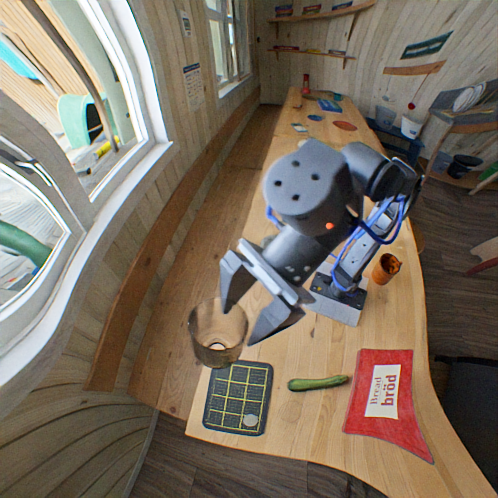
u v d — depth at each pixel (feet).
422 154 8.180
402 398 1.305
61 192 1.518
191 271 3.739
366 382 1.473
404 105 6.700
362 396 1.399
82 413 1.705
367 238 1.596
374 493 2.558
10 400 1.231
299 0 5.155
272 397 1.747
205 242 4.097
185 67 2.716
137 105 2.375
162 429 3.145
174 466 2.763
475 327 3.875
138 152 2.726
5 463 1.353
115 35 1.706
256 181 5.105
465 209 6.546
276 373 1.887
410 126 6.567
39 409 1.388
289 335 2.104
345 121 5.007
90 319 1.948
